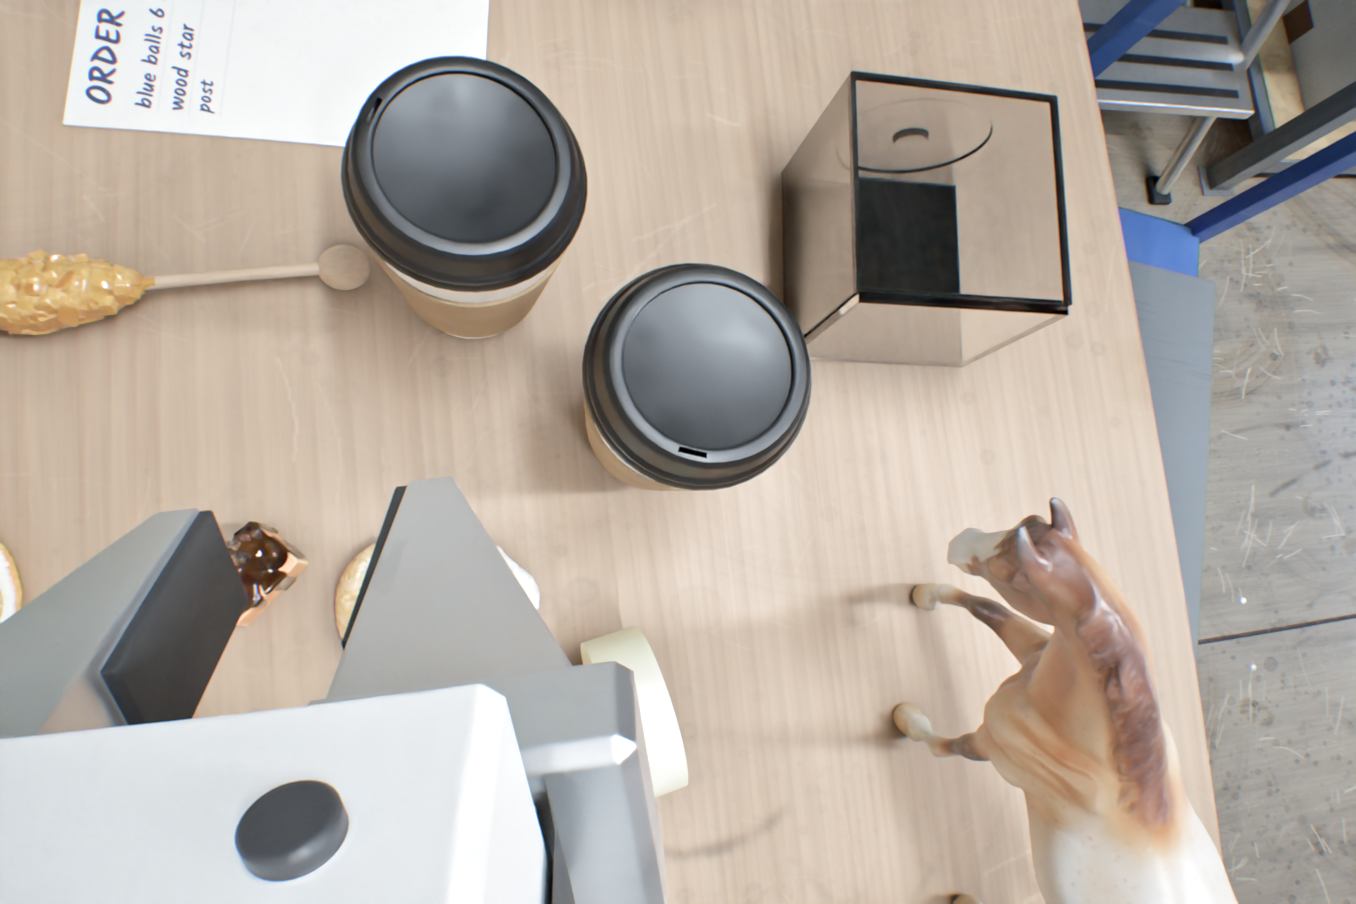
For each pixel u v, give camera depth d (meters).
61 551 0.318
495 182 0.259
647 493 0.362
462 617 0.100
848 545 0.375
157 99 0.345
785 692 0.362
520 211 0.260
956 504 0.387
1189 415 1.164
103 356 0.330
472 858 0.053
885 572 0.377
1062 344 0.408
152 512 0.326
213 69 0.351
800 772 0.358
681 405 0.259
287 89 0.356
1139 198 1.497
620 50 0.387
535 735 0.080
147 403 0.331
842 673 0.367
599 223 0.374
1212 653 1.405
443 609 0.102
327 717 0.063
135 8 0.348
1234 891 1.357
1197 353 1.180
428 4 0.372
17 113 0.335
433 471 0.347
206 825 0.056
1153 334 1.170
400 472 0.345
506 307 0.296
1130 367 0.413
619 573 0.355
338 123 0.358
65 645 0.103
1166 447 1.151
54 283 0.309
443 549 0.113
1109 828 0.253
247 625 0.326
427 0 0.372
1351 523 1.492
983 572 0.258
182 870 0.053
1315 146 1.438
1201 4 1.586
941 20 0.420
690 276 0.265
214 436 0.334
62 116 0.338
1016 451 0.396
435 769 0.058
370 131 0.250
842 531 0.376
